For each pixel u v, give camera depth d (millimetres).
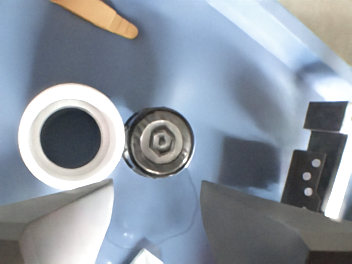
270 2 185
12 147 192
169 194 219
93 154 204
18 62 183
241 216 86
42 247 71
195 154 218
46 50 185
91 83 195
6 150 192
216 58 208
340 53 1104
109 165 145
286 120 228
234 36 207
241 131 222
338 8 1067
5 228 62
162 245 226
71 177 160
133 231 219
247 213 82
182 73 205
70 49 188
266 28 201
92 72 193
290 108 226
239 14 201
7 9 176
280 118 226
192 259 233
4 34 178
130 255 222
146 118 168
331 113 191
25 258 62
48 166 162
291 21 191
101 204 114
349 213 258
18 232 60
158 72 202
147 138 171
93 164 167
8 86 185
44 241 72
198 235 230
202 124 215
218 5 199
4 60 181
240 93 216
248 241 82
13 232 61
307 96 227
